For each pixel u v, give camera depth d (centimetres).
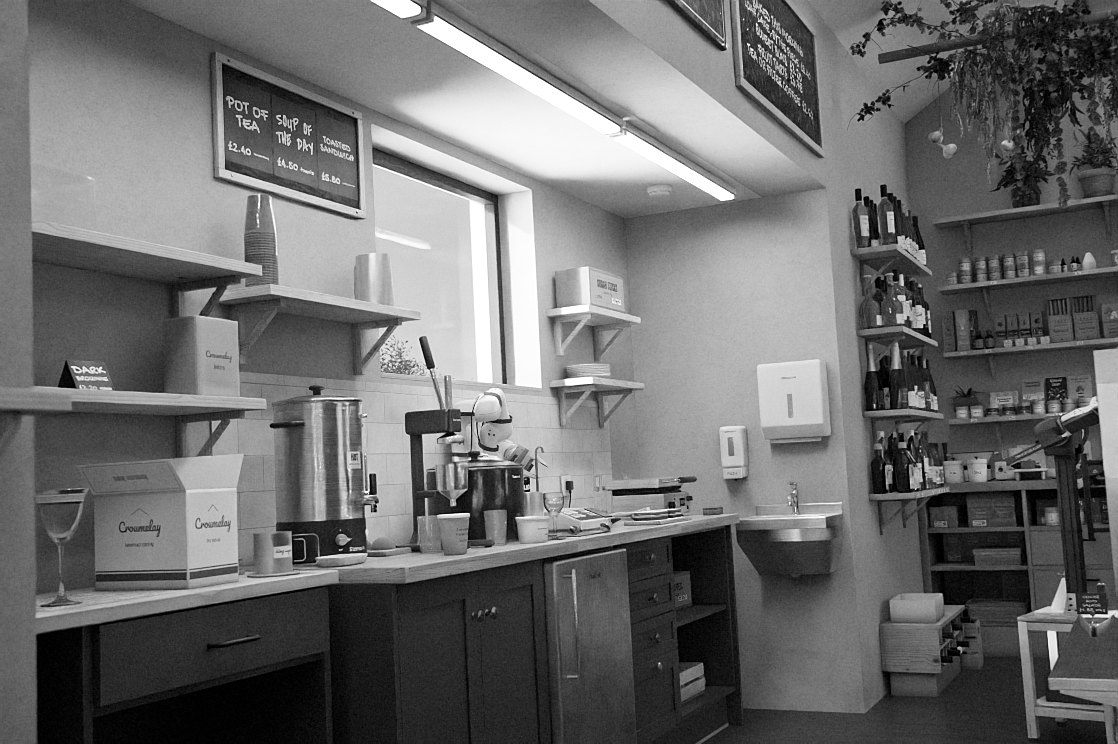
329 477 316.2
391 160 438.3
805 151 519.6
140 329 300.4
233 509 270.4
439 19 317.0
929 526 688.1
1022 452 675.6
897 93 707.3
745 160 492.9
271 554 281.1
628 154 474.6
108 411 281.1
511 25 333.7
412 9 306.0
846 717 521.3
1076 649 282.0
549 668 359.8
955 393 735.0
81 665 223.9
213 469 277.1
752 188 542.9
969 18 566.1
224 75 334.6
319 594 284.5
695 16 391.6
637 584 425.5
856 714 526.5
